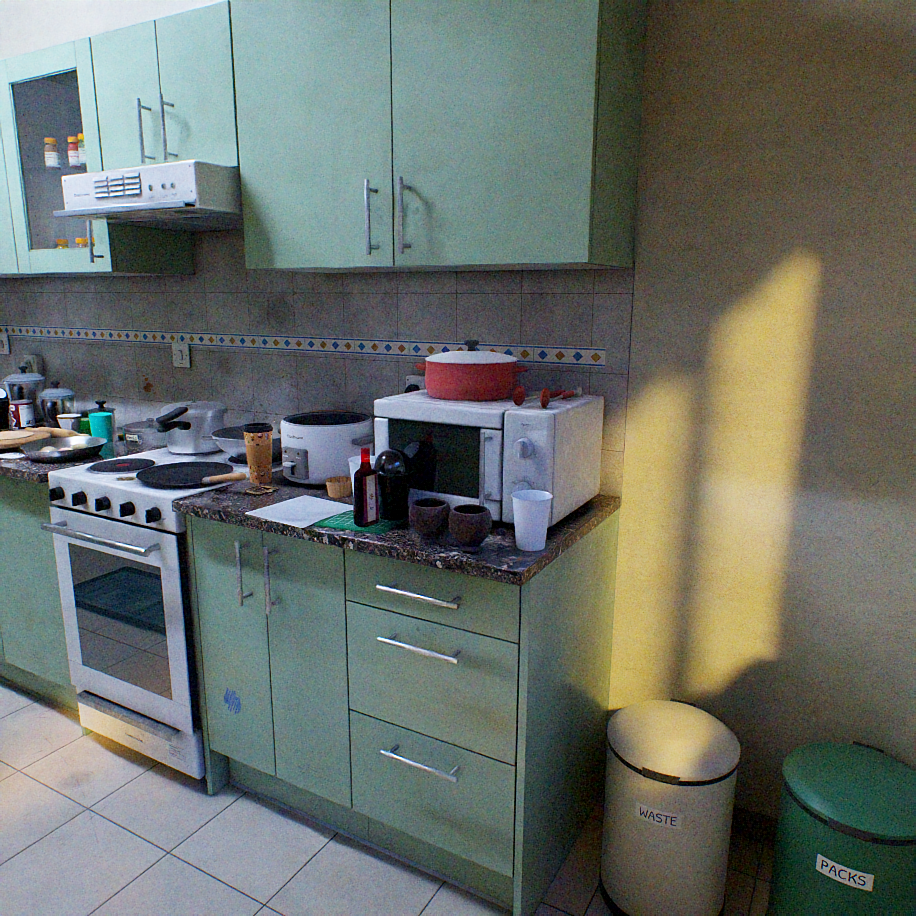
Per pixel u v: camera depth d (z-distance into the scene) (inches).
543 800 64.40
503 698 59.11
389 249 68.24
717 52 63.27
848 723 68.55
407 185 66.01
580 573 66.25
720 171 64.94
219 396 101.13
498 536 62.23
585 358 74.00
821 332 63.43
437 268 72.61
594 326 72.92
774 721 71.97
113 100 82.46
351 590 65.05
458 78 61.66
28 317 119.59
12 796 80.97
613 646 79.07
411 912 65.98
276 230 74.46
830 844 55.20
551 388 76.47
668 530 73.57
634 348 71.75
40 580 90.37
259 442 78.00
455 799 63.71
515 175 60.82
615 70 59.60
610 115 59.78
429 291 81.48
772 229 63.78
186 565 76.25
